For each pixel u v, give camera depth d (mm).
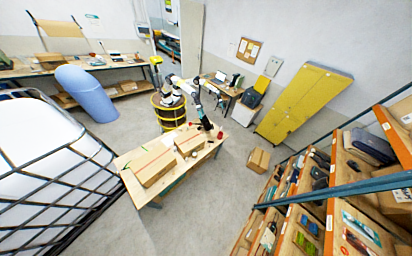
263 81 2178
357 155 1025
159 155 1033
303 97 1761
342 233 589
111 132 2154
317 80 1558
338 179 824
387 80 1398
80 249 1159
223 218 1550
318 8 1500
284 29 1824
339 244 555
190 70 3767
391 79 1376
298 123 1992
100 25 2160
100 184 1133
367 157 987
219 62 2993
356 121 1752
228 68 2889
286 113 2053
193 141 1190
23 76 1573
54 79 2169
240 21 2203
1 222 674
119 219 1361
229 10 2245
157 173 943
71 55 2137
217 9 2394
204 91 3903
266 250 1031
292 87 1800
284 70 2084
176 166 1146
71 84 1621
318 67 1499
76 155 847
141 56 2756
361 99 1614
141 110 2709
